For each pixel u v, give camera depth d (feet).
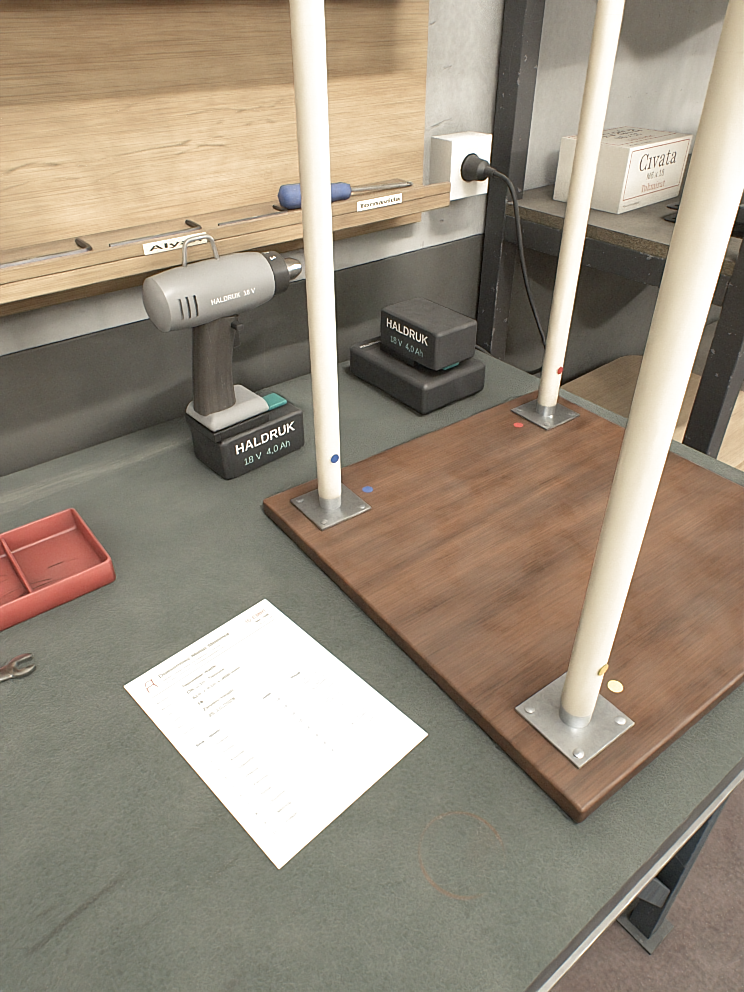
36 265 2.135
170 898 1.485
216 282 2.362
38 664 2.000
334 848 1.569
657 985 3.789
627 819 1.621
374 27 2.846
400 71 3.011
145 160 2.534
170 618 2.144
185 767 1.734
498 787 1.687
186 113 2.548
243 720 1.841
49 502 2.631
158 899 1.483
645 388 1.214
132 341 2.888
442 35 3.134
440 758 1.751
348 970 1.374
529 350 4.626
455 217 3.681
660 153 3.444
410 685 1.935
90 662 2.005
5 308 2.470
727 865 4.304
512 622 2.045
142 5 2.307
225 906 1.471
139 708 1.877
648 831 1.598
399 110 3.097
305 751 1.765
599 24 2.202
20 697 1.907
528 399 3.149
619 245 3.214
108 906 1.472
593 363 5.197
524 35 3.212
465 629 2.023
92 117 2.366
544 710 1.784
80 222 2.494
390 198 2.839
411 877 1.518
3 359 2.607
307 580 2.279
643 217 3.390
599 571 1.463
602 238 3.269
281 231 2.602
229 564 2.344
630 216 3.406
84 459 2.871
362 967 1.379
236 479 2.749
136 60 2.370
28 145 2.289
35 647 2.052
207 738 1.797
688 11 4.073
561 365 2.879
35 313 2.602
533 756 1.689
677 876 3.548
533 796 1.668
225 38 2.513
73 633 2.096
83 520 2.541
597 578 1.475
